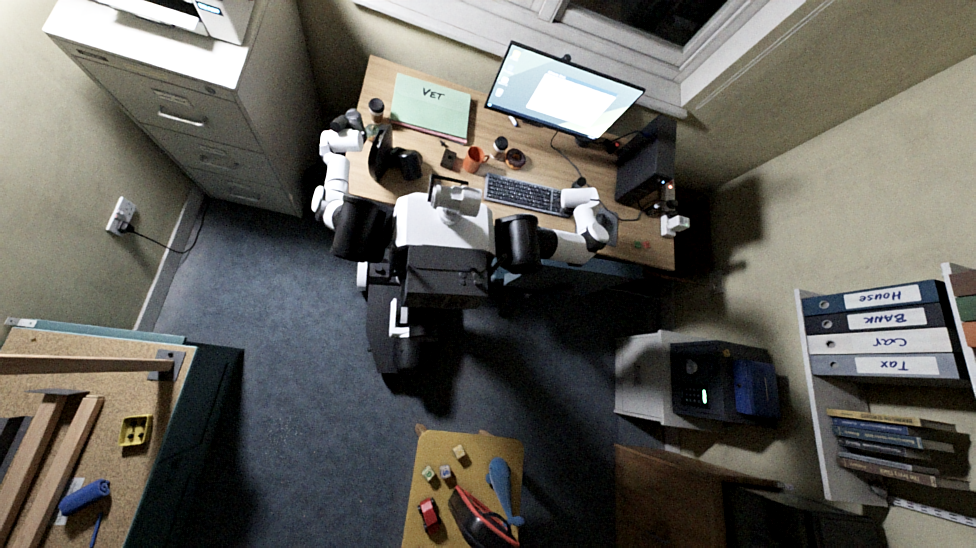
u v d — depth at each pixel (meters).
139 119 1.367
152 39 1.102
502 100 1.441
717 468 1.899
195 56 1.124
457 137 1.609
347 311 2.035
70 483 1.096
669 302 2.551
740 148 2.001
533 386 2.229
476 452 1.568
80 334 1.181
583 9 1.576
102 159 1.339
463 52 1.628
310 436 1.848
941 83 1.479
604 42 1.657
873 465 1.279
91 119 1.269
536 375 2.251
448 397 2.075
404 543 1.419
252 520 1.712
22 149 1.080
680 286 2.502
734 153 2.043
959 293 1.119
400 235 0.841
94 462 1.119
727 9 1.488
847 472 1.374
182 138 1.449
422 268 0.817
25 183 1.104
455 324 2.187
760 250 2.016
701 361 1.834
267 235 2.017
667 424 1.922
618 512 2.159
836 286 1.659
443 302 0.864
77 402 1.140
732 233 2.199
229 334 1.858
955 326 1.160
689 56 1.693
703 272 2.261
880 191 1.582
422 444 1.517
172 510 1.501
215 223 1.962
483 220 0.906
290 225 2.063
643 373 2.138
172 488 1.460
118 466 1.131
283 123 1.564
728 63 1.553
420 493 1.473
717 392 1.723
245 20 1.163
